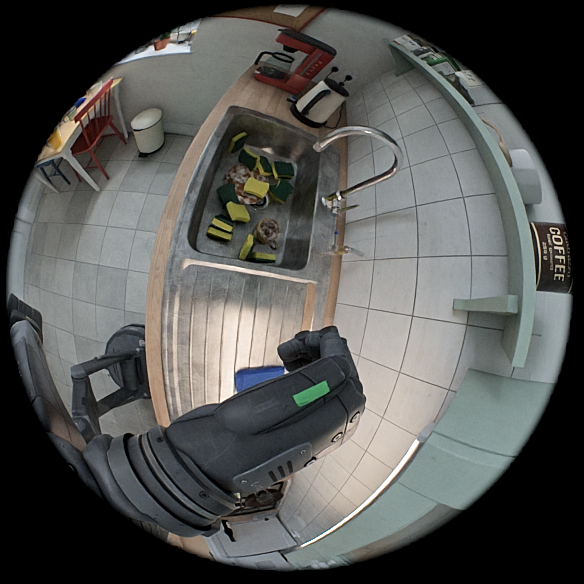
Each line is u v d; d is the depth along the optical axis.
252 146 0.626
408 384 0.348
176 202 0.388
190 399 0.427
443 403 0.247
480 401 0.103
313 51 0.236
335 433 0.071
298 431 0.063
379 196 0.508
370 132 0.242
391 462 0.286
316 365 0.080
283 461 0.055
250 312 0.510
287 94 0.500
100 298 0.840
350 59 0.328
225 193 0.565
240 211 0.585
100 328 0.834
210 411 0.063
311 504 0.437
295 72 0.370
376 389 0.428
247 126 0.506
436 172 0.313
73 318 0.679
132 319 0.986
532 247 0.055
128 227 0.928
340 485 0.382
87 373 0.384
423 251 0.372
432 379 0.295
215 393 0.465
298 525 0.404
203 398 0.447
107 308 0.874
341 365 0.080
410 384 0.343
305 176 0.668
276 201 0.701
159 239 0.378
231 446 0.050
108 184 0.762
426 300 0.354
